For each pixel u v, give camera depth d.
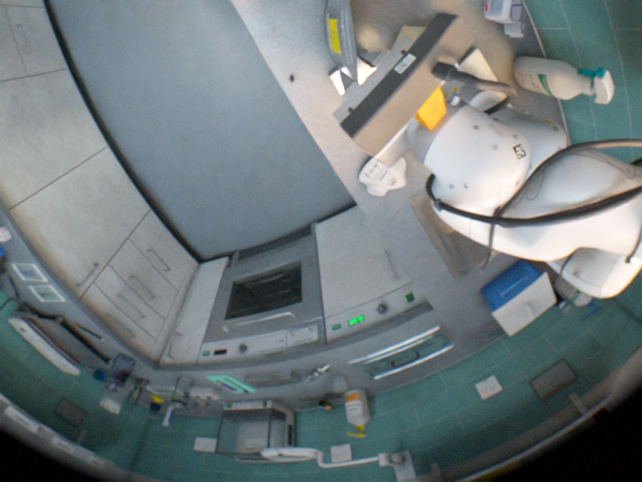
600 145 0.138
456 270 0.542
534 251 0.140
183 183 1.453
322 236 1.210
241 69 1.499
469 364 0.447
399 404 0.385
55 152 0.993
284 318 0.746
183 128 1.477
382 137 0.190
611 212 0.099
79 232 0.823
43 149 0.937
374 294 0.721
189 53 1.506
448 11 0.596
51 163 0.933
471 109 0.233
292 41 0.594
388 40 0.593
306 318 0.715
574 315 0.366
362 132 0.186
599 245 0.098
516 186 0.166
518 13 0.530
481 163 0.182
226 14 1.519
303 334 0.636
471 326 0.515
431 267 0.547
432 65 0.197
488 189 0.171
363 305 0.689
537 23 0.574
